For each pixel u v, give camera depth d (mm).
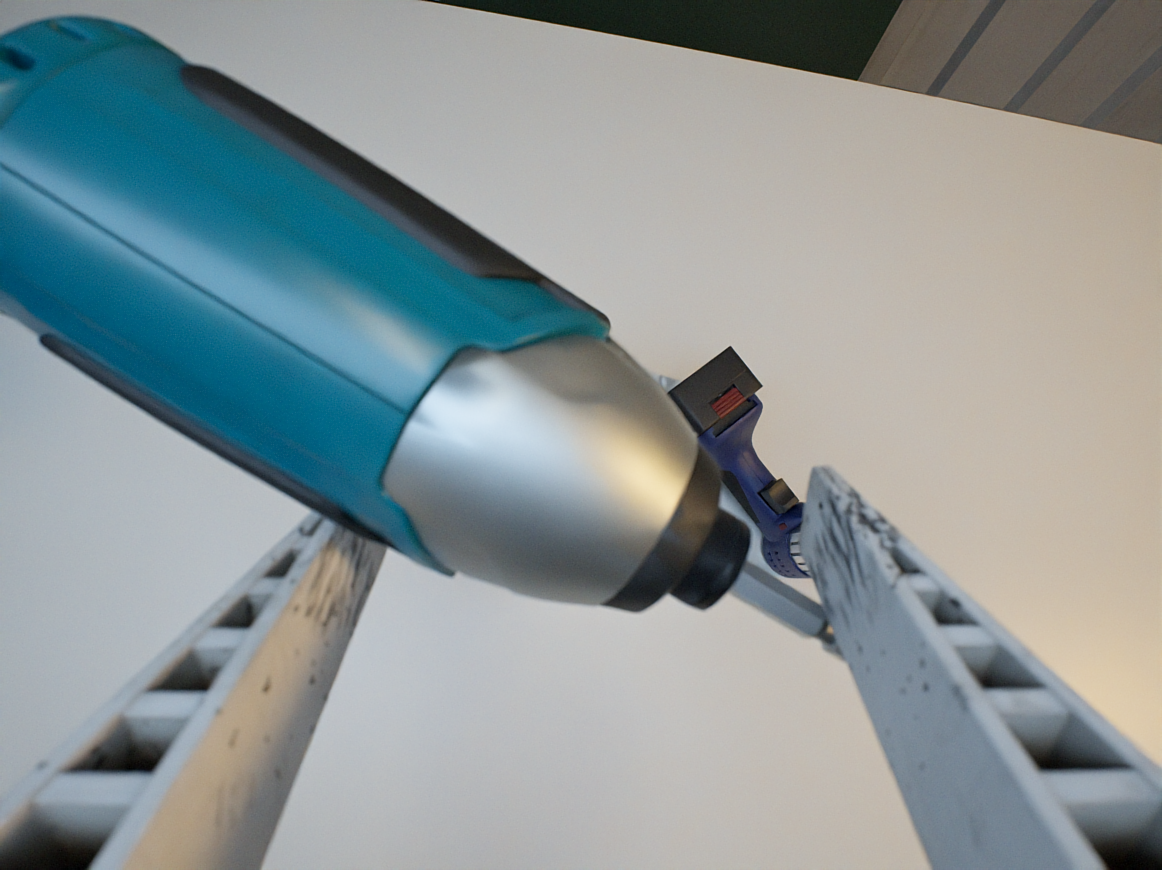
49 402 597
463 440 90
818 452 631
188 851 68
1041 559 613
